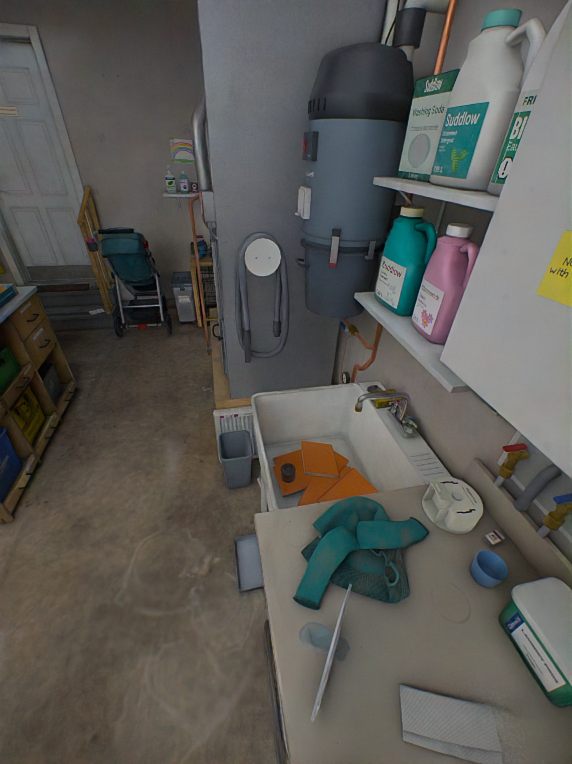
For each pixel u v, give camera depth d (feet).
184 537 5.717
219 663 4.342
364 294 3.843
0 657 4.330
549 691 1.913
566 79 1.195
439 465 3.588
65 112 9.652
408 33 2.932
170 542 5.639
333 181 3.513
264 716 3.950
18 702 3.989
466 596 2.388
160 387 9.202
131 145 10.396
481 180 2.227
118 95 9.672
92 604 4.853
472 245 2.481
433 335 2.860
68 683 4.141
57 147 10.293
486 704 1.889
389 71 2.995
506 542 2.729
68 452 7.198
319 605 2.315
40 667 4.259
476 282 1.695
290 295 5.485
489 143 2.115
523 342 1.466
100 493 6.384
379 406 4.326
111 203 11.178
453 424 3.510
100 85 9.475
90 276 12.653
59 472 6.759
